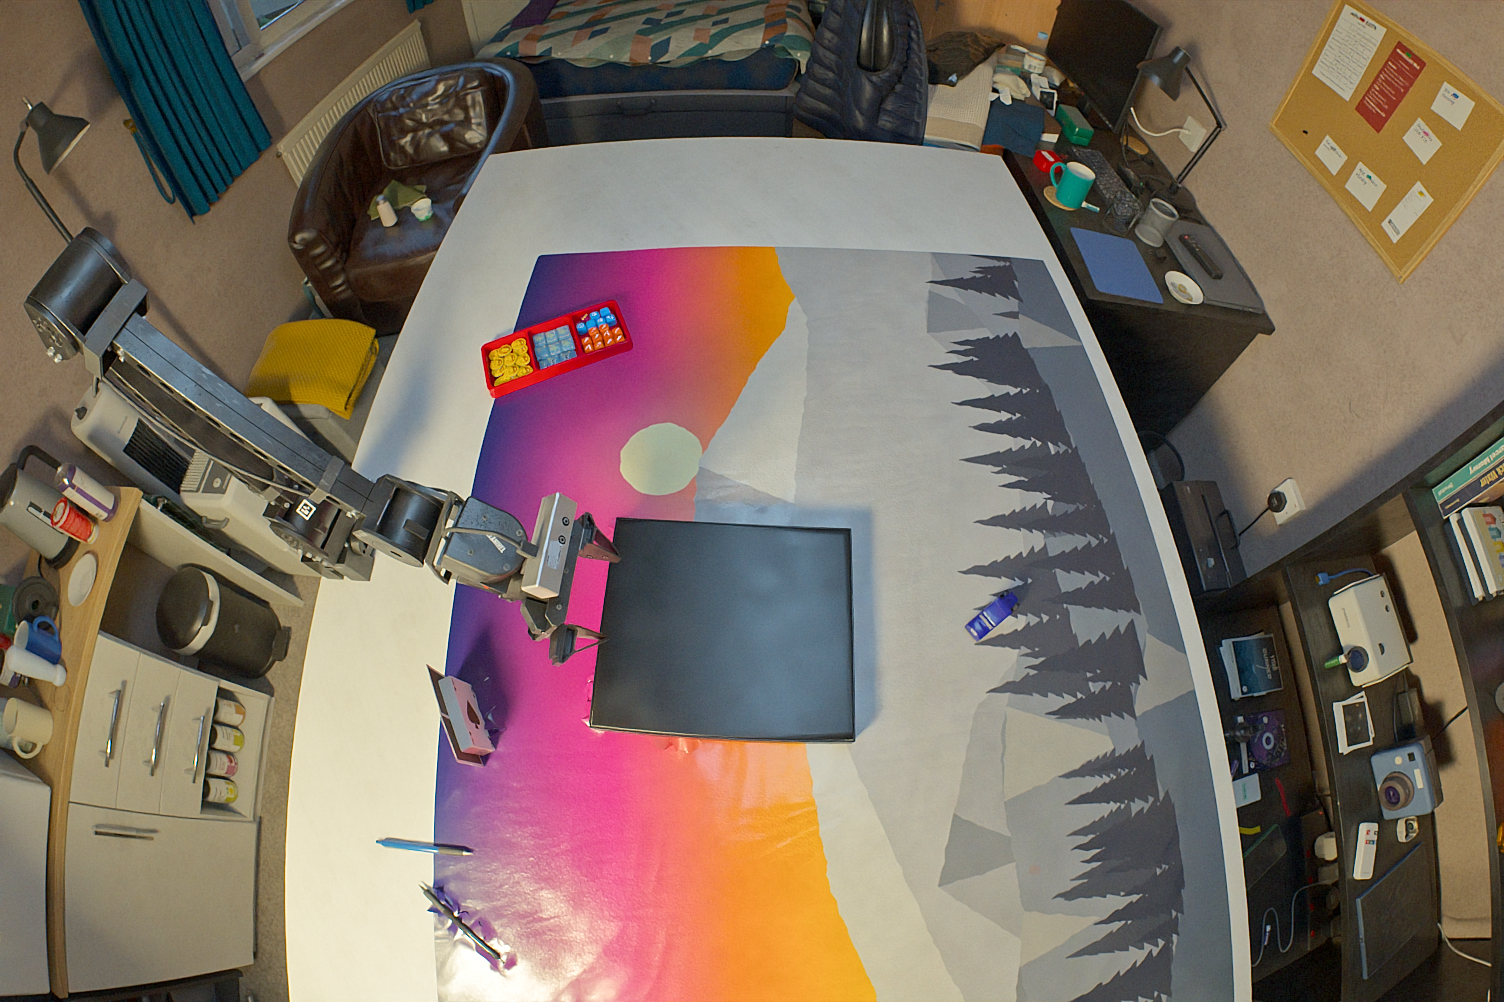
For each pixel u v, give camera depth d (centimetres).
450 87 164.7
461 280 98.6
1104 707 67.1
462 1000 43.7
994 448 86.3
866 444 85.1
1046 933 52.4
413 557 47.6
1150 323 121.1
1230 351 128.2
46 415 70.2
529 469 79.5
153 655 78.4
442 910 48.5
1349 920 50.3
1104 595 75.2
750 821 59.0
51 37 41.7
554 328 92.4
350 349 142.3
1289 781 91.2
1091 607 74.2
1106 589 75.7
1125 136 158.4
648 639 65.5
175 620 95.8
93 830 47.0
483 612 68.6
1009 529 79.6
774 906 54.1
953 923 53.5
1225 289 118.5
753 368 90.9
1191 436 156.4
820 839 58.4
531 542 48.5
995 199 121.5
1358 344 92.1
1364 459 92.0
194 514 113.4
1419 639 73.2
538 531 48.6
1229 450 139.2
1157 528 81.2
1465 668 43.8
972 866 57.0
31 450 57.8
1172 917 52.2
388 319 180.5
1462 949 36.9
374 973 43.1
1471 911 41.0
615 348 89.4
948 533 78.8
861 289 101.6
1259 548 126.1
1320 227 98.4
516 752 60.4
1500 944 22.4
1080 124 147.2
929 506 80.7
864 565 75.7
